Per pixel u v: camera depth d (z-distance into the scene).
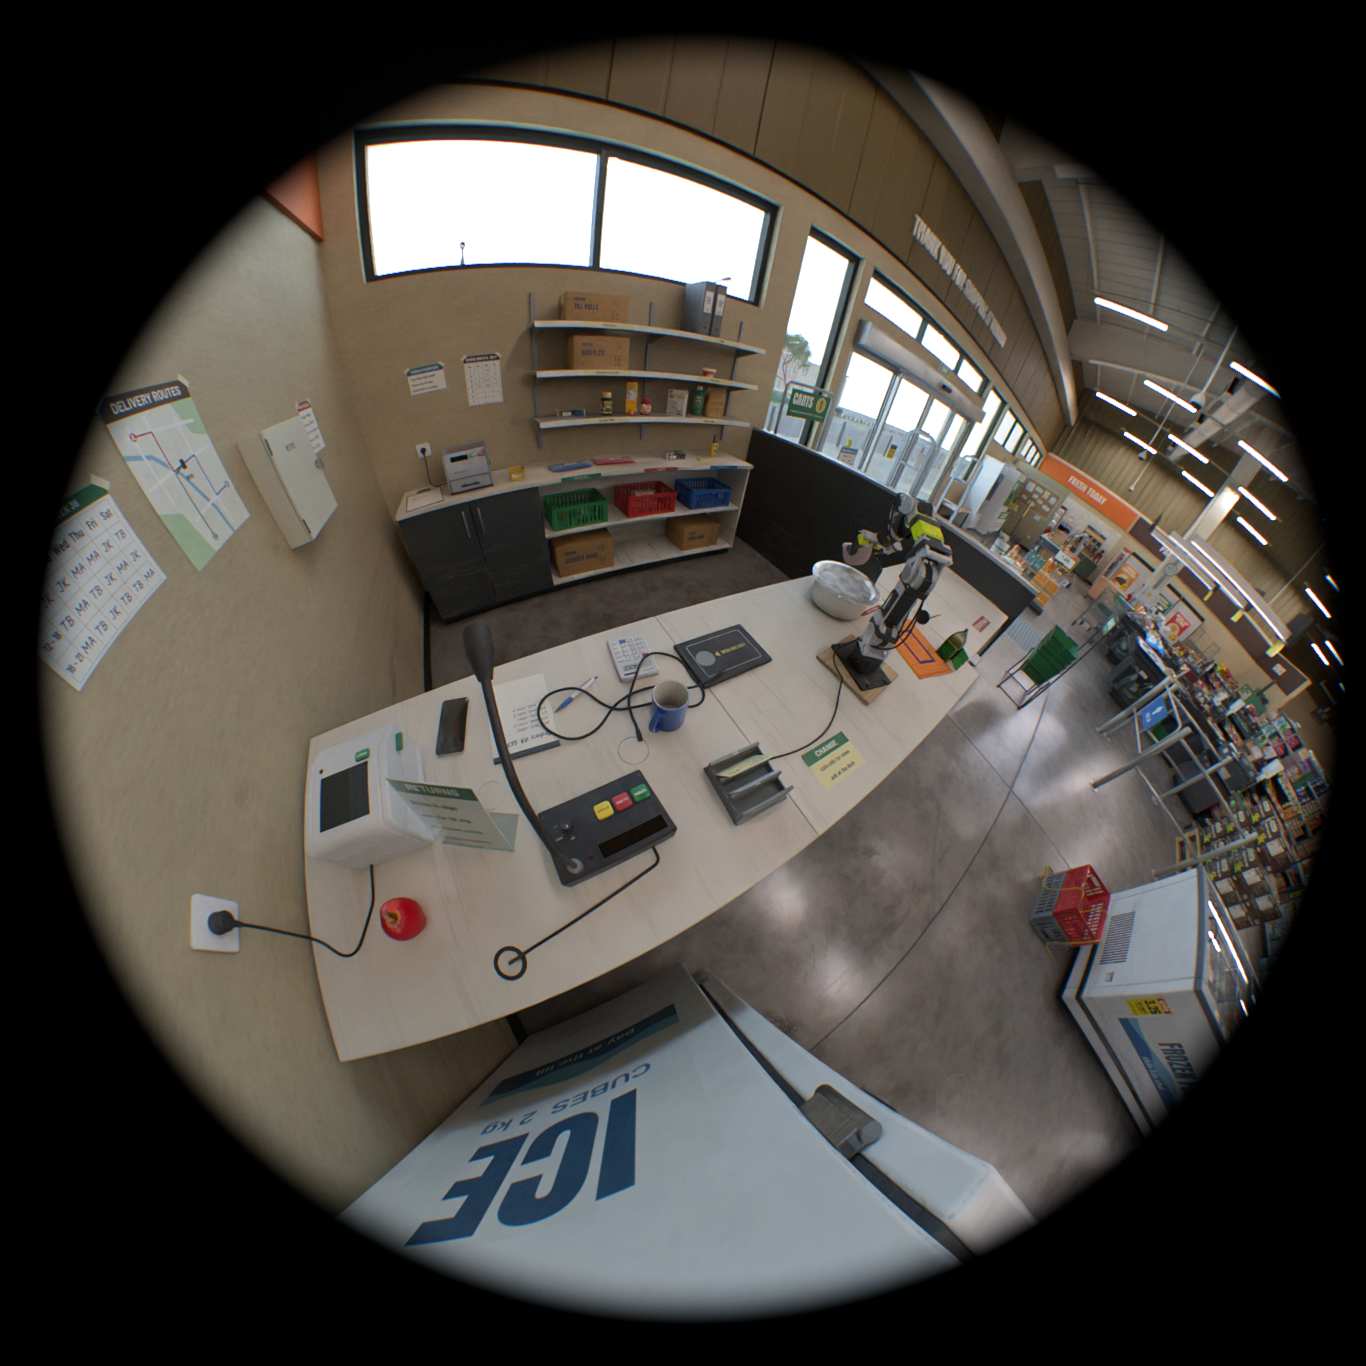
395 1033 0.262
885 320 1.977
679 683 0.696
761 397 2.285
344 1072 0.187
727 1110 0.196
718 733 0.738
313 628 0.675
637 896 0.503
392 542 1.540
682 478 2.589
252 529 0.419
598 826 0.538
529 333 1.248
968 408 3.298
